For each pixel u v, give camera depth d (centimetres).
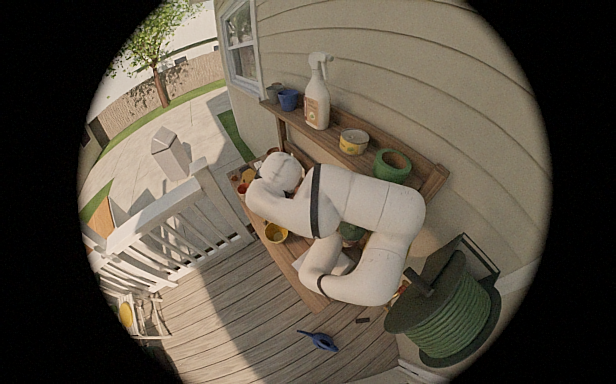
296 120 61.3
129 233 55.1
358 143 43.7
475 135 26.1
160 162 172.1
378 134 46.8
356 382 63.2
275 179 26.5
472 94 22.1
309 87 47.4
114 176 216.8
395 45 30.4
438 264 39.2
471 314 19.4
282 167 27.0
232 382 58.4
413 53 28.2
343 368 76.6
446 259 36.4
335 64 49.9
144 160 248.5
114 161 261.9
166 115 425.5
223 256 140.4
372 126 47.8
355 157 46.7
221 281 123.6
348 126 55.5
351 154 47.0
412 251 63.2
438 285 30.6
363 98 49.8
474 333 16.2
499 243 26.8
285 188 27.3
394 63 33.9
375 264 22.6
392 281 20.5
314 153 93.9
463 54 18.6
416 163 40.4
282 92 65.8
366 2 26.3
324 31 43.6
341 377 70.5
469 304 21.4
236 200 186.2
